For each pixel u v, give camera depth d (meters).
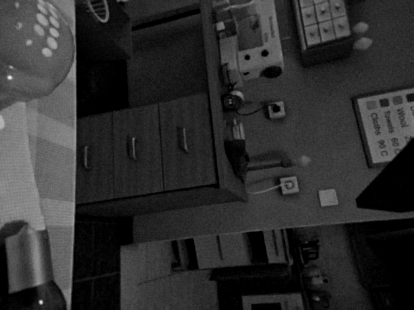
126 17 1.961
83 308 1.556
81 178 1.458
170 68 2.135
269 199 1.769
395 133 1.678
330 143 1.758
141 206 1.576
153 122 1.433
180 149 1.368
